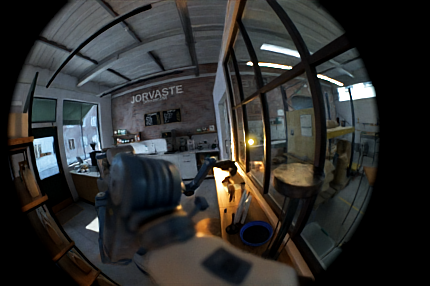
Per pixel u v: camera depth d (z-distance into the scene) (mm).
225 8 1235
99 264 589
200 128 3856
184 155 3575
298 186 178
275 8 196
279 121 3467
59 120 1813
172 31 1917
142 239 77
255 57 642
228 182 913
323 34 808
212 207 2215
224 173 1421
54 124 1631
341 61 1198
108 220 135
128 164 108
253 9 1113
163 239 77
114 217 117
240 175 1284
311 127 1267
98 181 740
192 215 160
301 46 207
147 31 1763
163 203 125
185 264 56
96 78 2976
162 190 124
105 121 3952
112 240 121
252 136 3563
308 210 262
